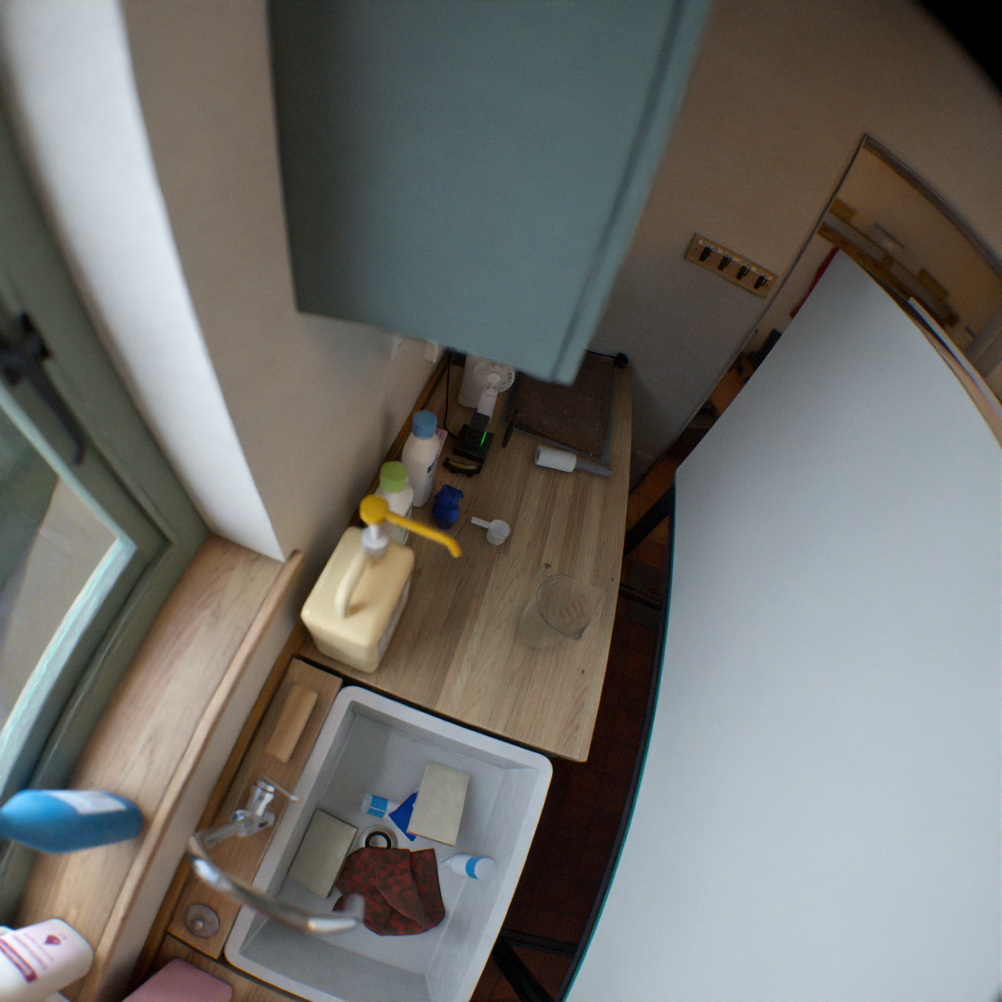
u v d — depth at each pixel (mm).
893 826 199
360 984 564
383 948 703
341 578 650
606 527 999
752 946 276
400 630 846
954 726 177
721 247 877
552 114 185
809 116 444
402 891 732
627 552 1482
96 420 373
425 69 181
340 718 754
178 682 553
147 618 573
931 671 228
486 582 908
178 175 197
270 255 330
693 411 1401
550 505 1020
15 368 271
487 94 187
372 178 266
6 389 273
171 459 505
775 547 593
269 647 713
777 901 288
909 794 198
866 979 121
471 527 975
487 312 339
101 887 394
